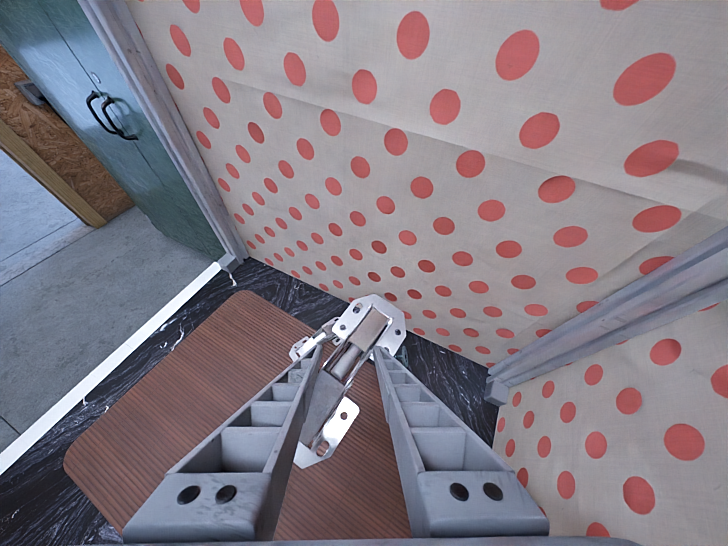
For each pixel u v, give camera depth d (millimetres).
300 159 301
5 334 1181
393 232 320
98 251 1480
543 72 159
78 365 1119
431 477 64
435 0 158
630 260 217
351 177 287
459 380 446
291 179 333
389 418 109
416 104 204
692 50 130
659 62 137
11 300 1279
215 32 235
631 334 237
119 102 768
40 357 1130
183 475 63
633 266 219
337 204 328
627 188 182
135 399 401
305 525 328
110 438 371
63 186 1368
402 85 199
